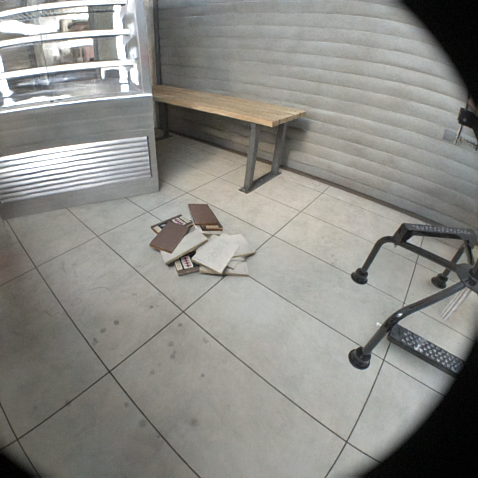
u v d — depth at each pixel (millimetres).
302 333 839
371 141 1452
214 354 784
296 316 893
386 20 1124
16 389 669
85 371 730
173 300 948
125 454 564
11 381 686
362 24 1213
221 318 888
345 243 1213
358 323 861
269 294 972
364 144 1489
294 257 1136
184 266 1064
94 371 732
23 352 764
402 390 663
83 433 596
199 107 1576
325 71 1463
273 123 1296
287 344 808
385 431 577
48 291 969
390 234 1269
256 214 1408
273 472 531
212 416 642
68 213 1404
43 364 738
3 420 593
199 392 693
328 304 931
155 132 2588
